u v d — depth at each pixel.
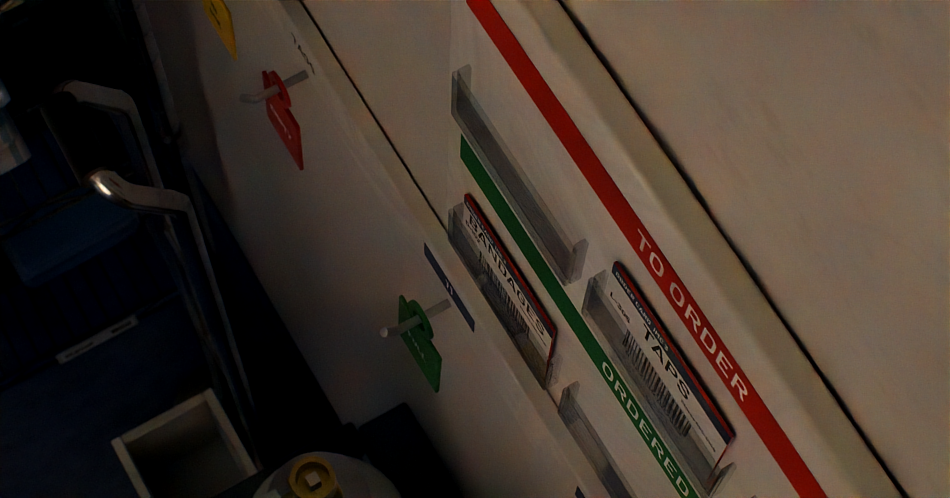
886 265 0.494
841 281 0.529
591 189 0.662
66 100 1.204
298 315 1.919
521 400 0.980
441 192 0.972
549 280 0.784
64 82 1.229
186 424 1.995
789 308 0.579
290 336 2.103
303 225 1.538
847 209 0.500
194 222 1.285
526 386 0.967
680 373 0.658
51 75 2.354
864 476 0.563
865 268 0.508
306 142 1.307
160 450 2.022
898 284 0.492
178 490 2.071
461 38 0.724
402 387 1.469
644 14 0.570
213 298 1.423
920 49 0.417
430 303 1.165
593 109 0.617
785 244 0.555
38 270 2.005
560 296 0.780
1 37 2.195
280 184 1.545
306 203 1.457
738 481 0.671
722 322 0.599
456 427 1.316
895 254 0.485
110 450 2.140
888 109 0.447
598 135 0.623
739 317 0.586
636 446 0.788
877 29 0.432
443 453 1.440
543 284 0.797
